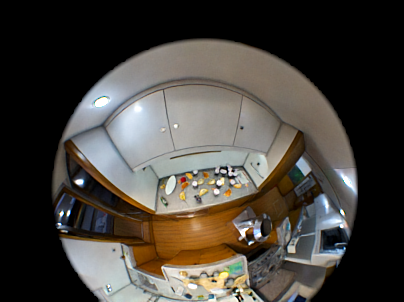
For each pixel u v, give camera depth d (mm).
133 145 232
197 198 722
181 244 1231
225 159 1034
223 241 1289
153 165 778
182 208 819
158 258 838
